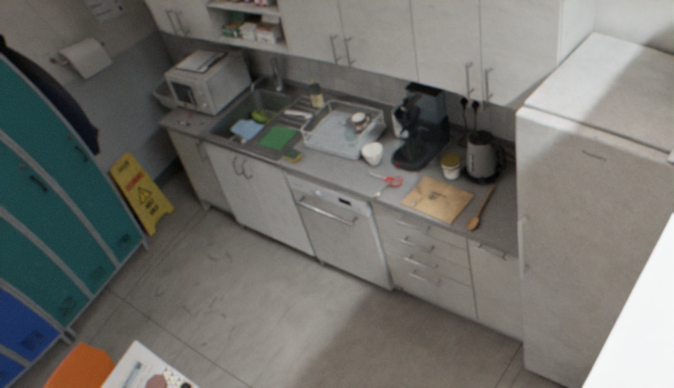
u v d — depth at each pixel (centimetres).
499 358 345.6
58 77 283.9
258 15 281.6
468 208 280.7
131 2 303.1
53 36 275.2
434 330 350.9
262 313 345.0
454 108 298.7
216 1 249.4
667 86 213.1
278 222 343.7
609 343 72.0
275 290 354.7
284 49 260.2
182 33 272.5
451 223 274.9
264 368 326.0
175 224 376.7
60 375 225.7
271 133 302.3
